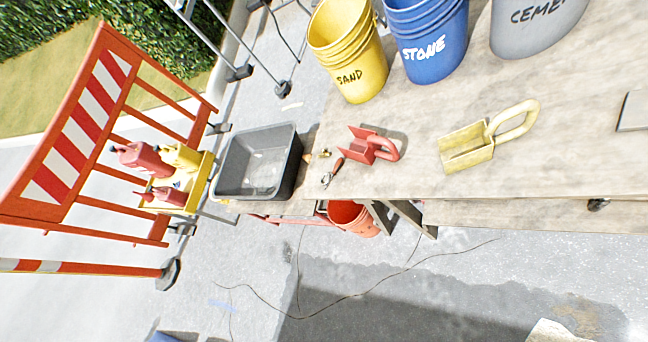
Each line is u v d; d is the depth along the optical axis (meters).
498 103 0.680
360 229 1.468
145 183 2.545
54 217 2.123
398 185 0.754
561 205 0.967
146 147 2.154
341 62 0.775
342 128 0.946
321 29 0.850
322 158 0.950
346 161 0.886
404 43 0.706
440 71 0.761
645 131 0.523
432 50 0.697
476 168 0.655
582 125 0.573
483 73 0.728
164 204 2.237
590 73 0.599
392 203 0.988
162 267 2.737
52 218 2.117
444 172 0.695
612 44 0.598
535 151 0.601
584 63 0.611
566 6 0.582
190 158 2.042
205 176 2.116
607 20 0.619
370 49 0.780
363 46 0.754
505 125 0.653
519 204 1.035
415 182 0.729
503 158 0.630
